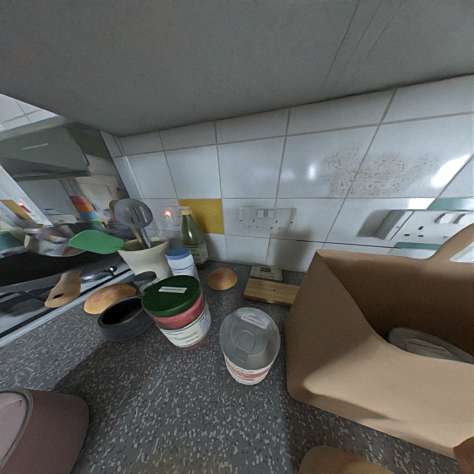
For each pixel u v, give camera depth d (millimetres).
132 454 125
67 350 210
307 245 360
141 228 273
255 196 321
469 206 232
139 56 140
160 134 298
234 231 399
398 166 227
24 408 106
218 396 160
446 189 227
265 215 310
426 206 247
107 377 178
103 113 235
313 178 269
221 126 260
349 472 79
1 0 99
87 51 134
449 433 88
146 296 154
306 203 300
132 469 118
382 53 140
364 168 240
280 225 314
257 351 137
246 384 170
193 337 183
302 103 215
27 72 156
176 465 119
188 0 100
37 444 99
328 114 214
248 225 338
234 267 444
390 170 232
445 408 69
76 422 128
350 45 132
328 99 207
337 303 88
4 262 347
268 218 312
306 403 152
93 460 122
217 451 126
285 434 134
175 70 156
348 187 262
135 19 110
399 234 258
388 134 209
